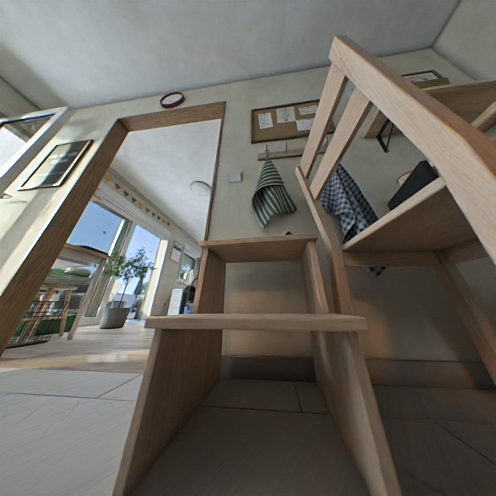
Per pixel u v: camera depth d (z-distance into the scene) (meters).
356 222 0.678
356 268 0.678
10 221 1.104
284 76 1.539
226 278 0.730
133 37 1.357
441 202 0.287
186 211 3.834
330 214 0.808
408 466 0.250
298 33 1.344
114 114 1.647
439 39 1.359
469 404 0.404
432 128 0.225
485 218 0.172
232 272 0.739
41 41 1.374
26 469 0.250
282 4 1.214
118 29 1.318
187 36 1.354
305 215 0.825
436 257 0.529
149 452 0.250
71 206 1.163
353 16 1.267
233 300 0.684
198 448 0.286
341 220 0.740
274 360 0.565
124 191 2.876
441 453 0.271
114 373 0.611
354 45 0.345
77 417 0.368
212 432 0.322
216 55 1.458
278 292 0.675
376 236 0.425
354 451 0.251
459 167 0.199
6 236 1.042
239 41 1.382
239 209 0.896
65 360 0.767
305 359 0.555
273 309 0.649
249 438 0.306
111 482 0.231
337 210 0.772
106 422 0.351
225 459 0.265
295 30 1.329
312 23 1.297
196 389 0.396
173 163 2.550
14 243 1.004
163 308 3.737
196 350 0.409
